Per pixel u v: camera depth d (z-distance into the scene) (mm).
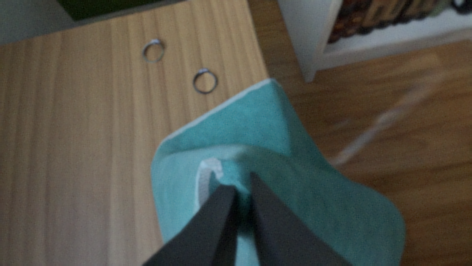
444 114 742
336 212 152
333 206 152
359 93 795
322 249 73
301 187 140
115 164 277
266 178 123
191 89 293
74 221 264
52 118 306
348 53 730
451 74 775
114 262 246
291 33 863
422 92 770
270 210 91
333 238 147
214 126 273
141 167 272
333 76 824
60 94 315
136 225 254
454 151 708
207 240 79
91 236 257
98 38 335
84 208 267
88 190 272
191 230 84
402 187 698
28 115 312
